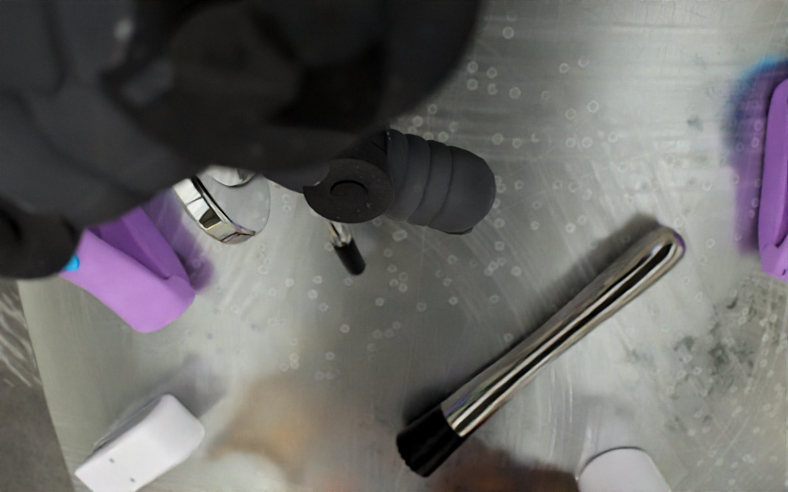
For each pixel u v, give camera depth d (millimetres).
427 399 322
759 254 280
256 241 289
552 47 248
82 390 331
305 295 299
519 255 286
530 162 267
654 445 329
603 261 285
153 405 308
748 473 338
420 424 306
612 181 269
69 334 316
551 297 294
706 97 252
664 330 299
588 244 282
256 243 289
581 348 305
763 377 309
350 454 339
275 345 312
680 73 249
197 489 356
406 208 92
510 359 288
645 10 239
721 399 315
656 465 322
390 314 302
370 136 87
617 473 310
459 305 298
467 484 345
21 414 1357
